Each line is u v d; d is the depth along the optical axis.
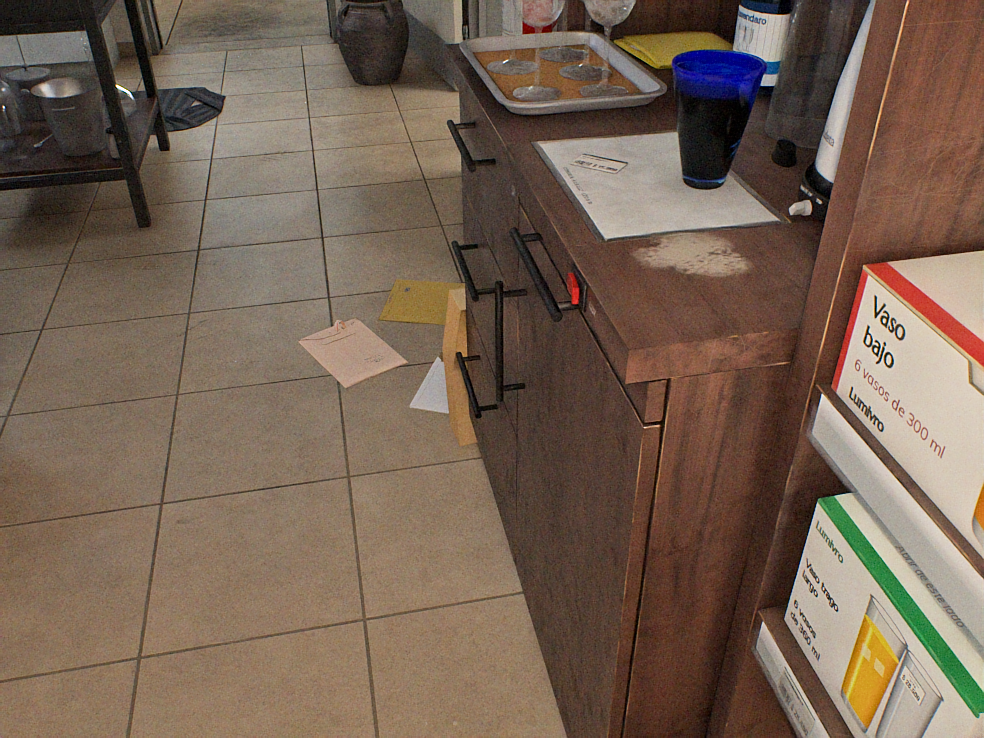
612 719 1.044
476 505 1.856
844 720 0.797
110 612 1.635
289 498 1.881
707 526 0.873
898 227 0.660
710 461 0.821
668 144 1.103
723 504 0.859
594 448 0.955
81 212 3.080
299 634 1.589
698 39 1.451
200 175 3.339
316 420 2.100
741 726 1.030
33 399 2.183
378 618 1.618
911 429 0.631
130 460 1.989
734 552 0.905
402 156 3.472
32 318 2.500
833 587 0.786
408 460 1.977
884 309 0.644
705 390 0.768
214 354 2.338
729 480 0.841
